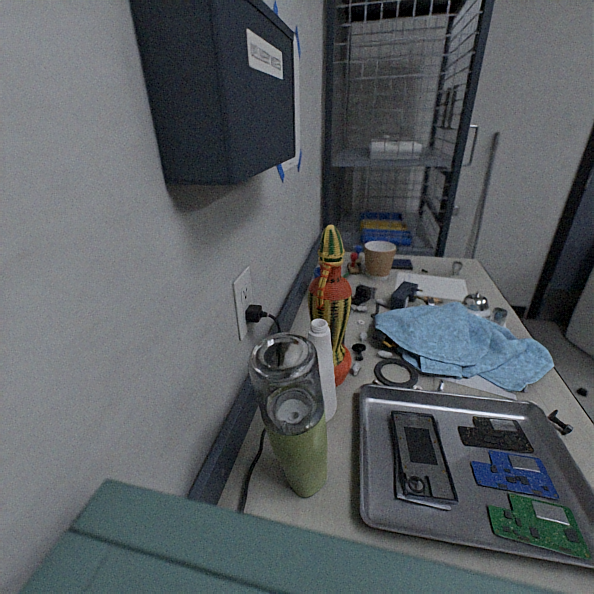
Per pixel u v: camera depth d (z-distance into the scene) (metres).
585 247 2.134
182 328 0.382
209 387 0.466
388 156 1.268
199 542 0.211
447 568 0.195
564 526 0.418
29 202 0.199
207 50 0.264
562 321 2.392
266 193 0.646
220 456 0.454
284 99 0.453
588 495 0.433
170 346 0.361
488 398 0.579
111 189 0.261
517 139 1.969
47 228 0.212
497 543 0.406
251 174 0.354
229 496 0.468
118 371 0.285
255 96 0.347
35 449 0.216
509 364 0.692
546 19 1.710
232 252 0.506
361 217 1.724
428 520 0.432
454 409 0.592
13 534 0.206
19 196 0.193
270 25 0.374
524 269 2.296
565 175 1.994
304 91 0.895
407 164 1.224
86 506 0.233
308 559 0.201
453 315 0.758
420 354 0.687
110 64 0.250
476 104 1.940
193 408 0.424
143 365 0.318
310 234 1.172
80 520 0.224
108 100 0.251
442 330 0.720
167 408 0.365
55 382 0.226
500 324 0.815
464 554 0.398
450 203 1.226
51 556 0.206
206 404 0.461
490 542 0.407
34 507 0.219
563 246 2.163
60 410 0.232
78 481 0.253
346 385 0.657
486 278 1.071
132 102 0.276
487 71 1.860
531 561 0.390
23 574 0.215
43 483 0.224
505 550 0.376
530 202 2.102
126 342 0.292
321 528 0.428
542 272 2.265
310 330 0.517
